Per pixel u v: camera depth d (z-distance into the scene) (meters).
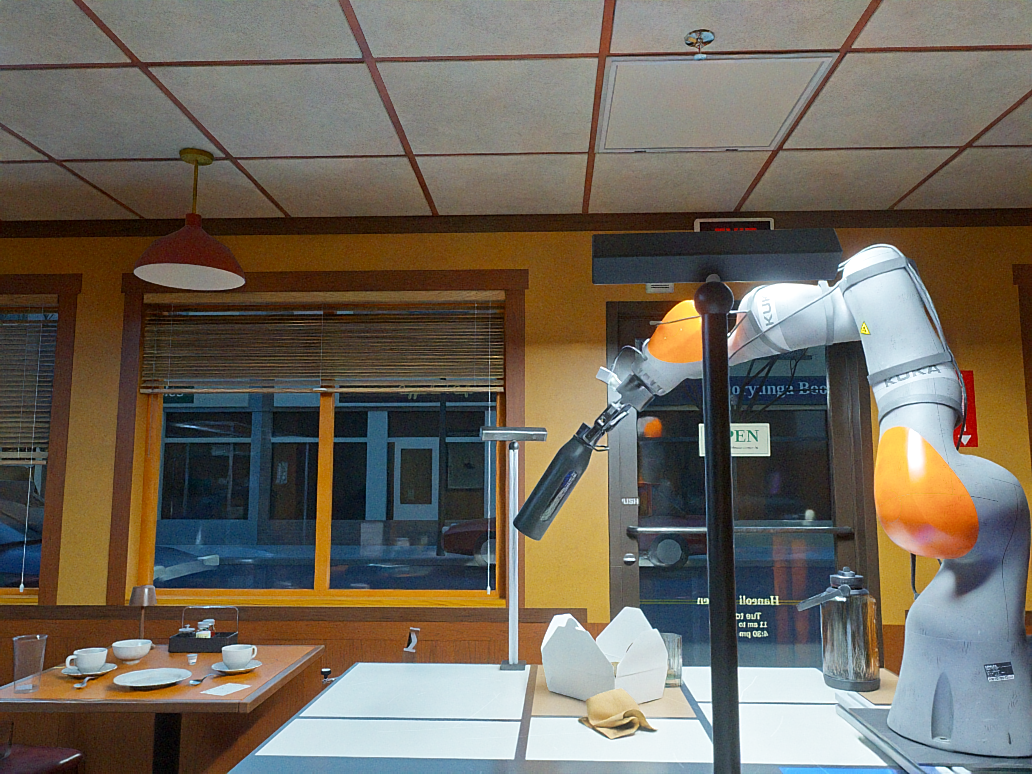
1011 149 2.647
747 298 1.607
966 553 1.272
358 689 1.747
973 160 2.736
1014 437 3.112
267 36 1.981
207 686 2.266
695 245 0.559
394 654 3.101
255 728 3.087
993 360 3.150
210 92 2.262
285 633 3.124
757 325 1.567
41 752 2.582
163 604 3.157
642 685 1.629
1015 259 3.195
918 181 2.925
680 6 1.856
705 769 1.254
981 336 3.163
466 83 2.212
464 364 3.252
